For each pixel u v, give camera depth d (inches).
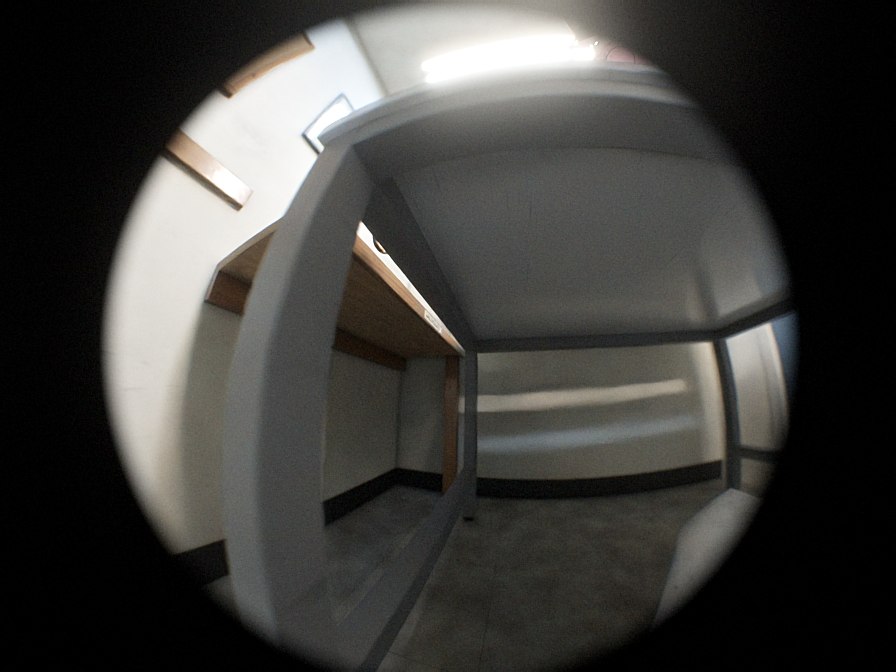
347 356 31.02
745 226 6.48
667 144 3.92
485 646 7.89
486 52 26.35
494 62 28.33
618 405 33.34
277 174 17.37
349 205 5.65
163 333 9.19
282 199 18.76
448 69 31.14
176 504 7.98
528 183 8.37
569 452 33.93
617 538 17.80
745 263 9.10
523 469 35.43
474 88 4.65
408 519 26.85
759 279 10.01
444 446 38.25
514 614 10.54
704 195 6.13
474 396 31.73
